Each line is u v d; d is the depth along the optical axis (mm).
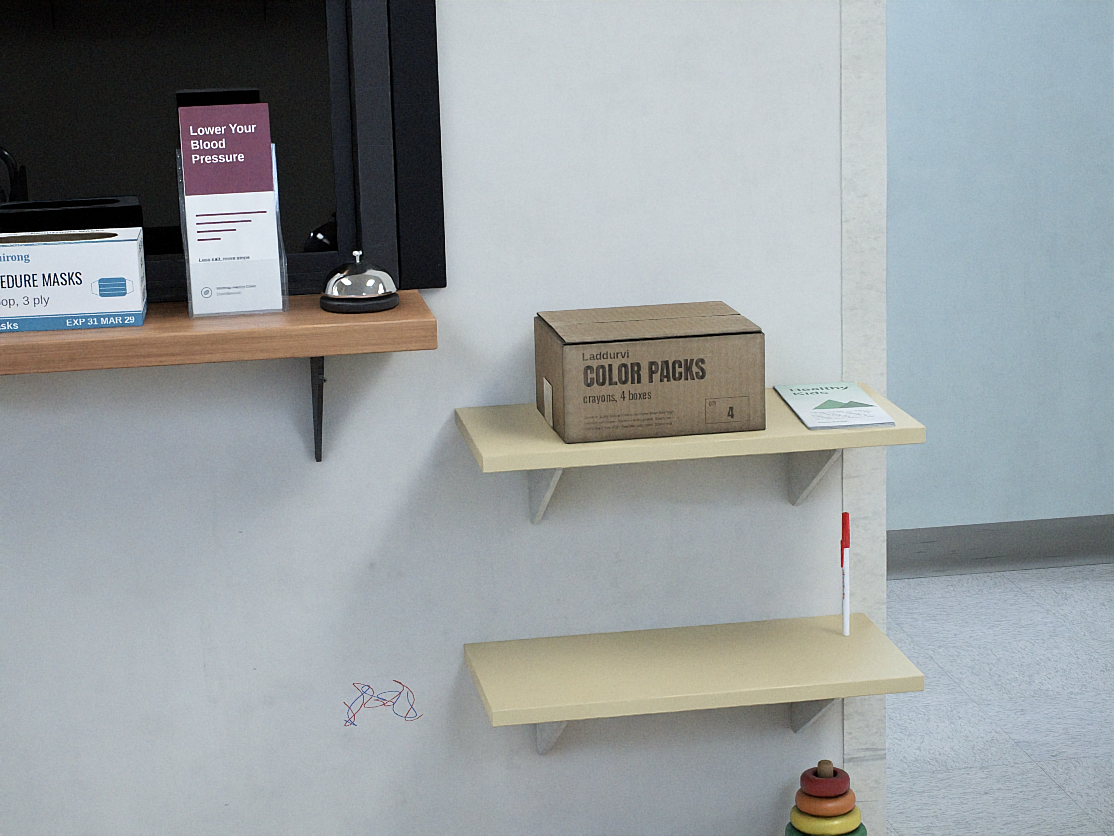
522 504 2873
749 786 2995
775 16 2798
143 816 2879
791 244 2858
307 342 2589
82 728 2845
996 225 4995
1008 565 5152
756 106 2817
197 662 2850
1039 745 4152
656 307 2789
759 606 2947
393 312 2644
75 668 2829
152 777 2871
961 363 5046
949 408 5062
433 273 2786
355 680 2886
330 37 2759
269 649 2861
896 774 4041
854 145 2842
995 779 4007
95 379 2762
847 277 2875
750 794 2997
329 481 2830
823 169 2845
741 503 2916
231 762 2883
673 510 2904
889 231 4961
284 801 2903
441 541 2866
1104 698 4369
